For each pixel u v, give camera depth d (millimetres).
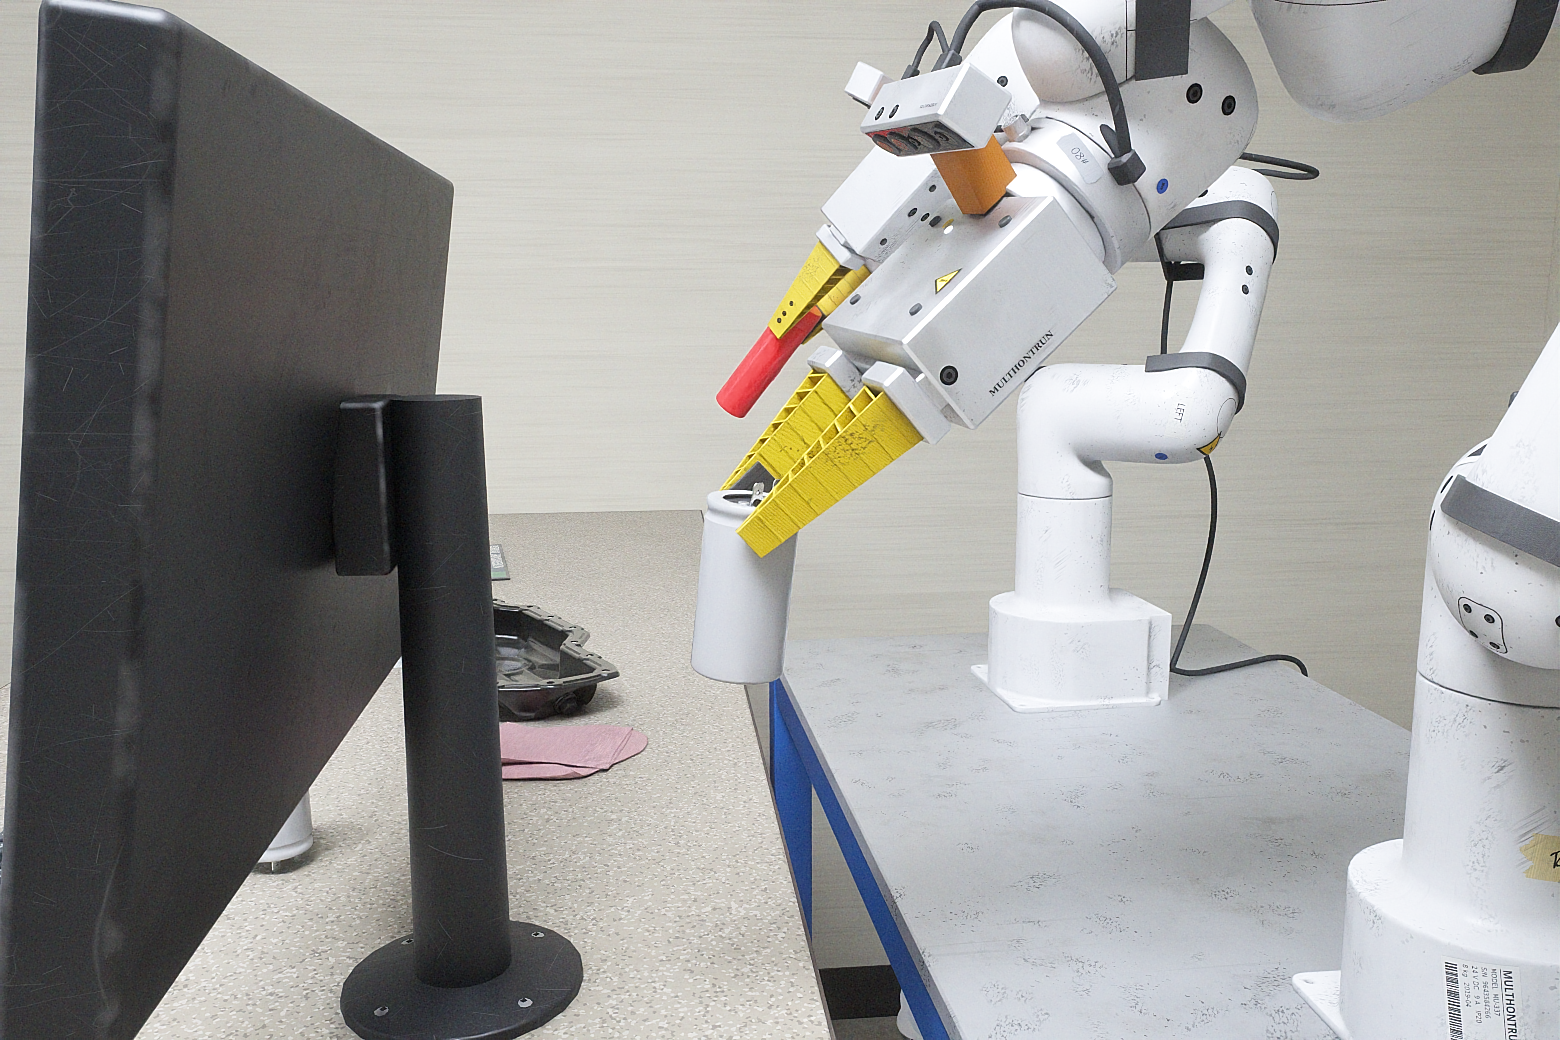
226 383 415
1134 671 1074
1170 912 718
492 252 2046
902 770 934
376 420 580
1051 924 704
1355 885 584
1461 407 2258
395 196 645
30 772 370
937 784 907
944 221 600
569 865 796
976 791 894
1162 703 1086
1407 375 2238
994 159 558
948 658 1224
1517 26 505
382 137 2001
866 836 820
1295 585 2282
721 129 2051
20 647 364
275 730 531
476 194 2029
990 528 2207
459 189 2025
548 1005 627
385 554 590
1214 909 721
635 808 885
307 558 550
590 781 935
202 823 446
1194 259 1109
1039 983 644
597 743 1002
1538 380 434
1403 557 2294
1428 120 2166
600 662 1108
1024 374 542
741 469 593
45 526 359
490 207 2035
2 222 1966
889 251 992
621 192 2051
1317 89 542
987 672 1160
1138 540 2238
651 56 2021
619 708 1101
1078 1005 624
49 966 380
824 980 2312
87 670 367
